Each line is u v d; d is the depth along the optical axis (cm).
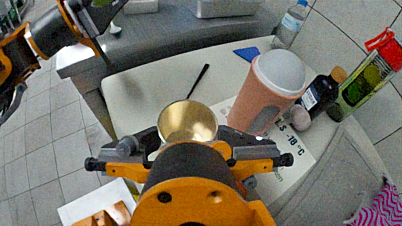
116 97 31.9
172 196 6.3
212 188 6.4
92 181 95.5
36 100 118.2
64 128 110.7
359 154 31.2
